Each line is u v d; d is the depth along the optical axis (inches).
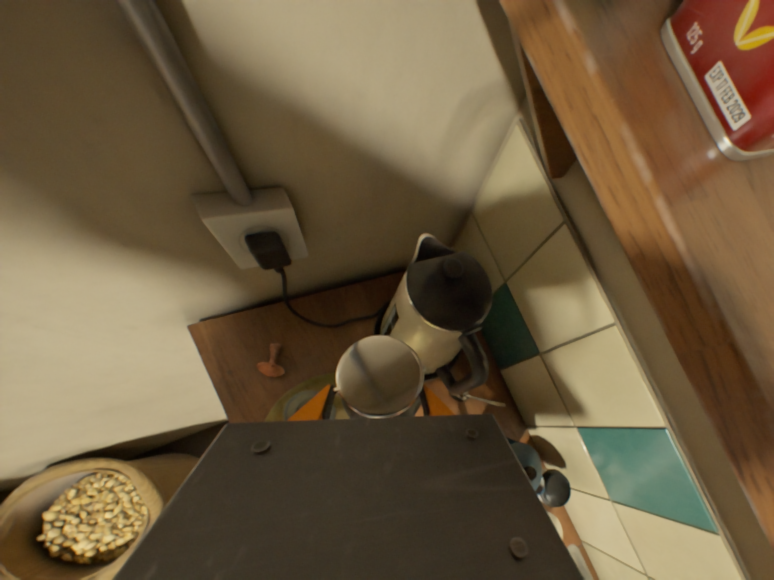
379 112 9.74
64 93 6.27
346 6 6.96
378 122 10.05
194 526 2.79
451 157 13.15
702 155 4.41
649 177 3.71
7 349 12.14
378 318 18.61
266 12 6.48
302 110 8.64
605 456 15.70
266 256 11.14
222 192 9.84
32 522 26.94
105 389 18.79
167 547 2.60
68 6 5.32
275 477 3.43
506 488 3.89
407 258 20.38
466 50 9.12
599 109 3.87
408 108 10.06
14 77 5.79
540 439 21.03
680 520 13.06
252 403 15.75
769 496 3.95
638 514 15.27
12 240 8.46
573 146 4.38
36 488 25.66
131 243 10.18
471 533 3.23
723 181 4.51
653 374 11.78
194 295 14.16
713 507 11.82
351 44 7.69
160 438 35.82
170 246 10.99
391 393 6.36
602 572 20.94
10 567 24.47
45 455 24.65
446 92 10.13
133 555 2.50
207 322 15.74
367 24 7.45
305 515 3.08
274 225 10.96
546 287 14.49
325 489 3.40
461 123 11.64
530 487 3.98
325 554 2.77
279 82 7.76
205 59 6.74
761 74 4.03
